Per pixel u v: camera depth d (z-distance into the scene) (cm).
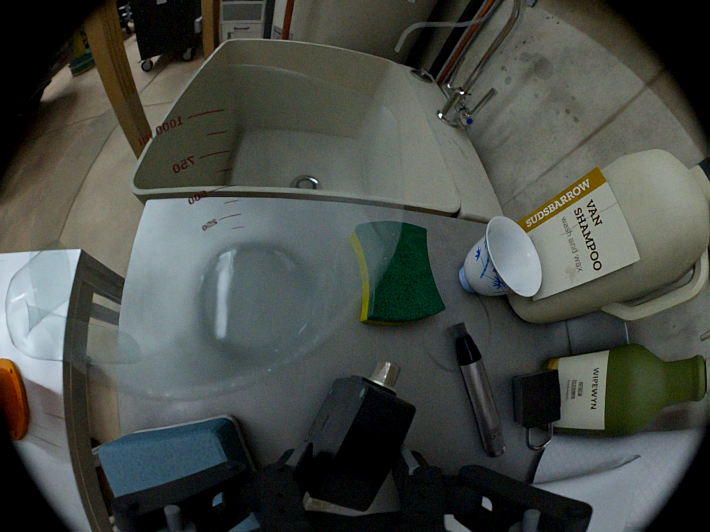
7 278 11.9
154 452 8.5
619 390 13.2
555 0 16.0
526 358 24.4
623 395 12.5
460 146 41.7
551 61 24.8
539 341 26.0
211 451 9.8
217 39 112.5
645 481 6.8
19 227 57.9
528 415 19.2
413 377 19.8
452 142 41.3
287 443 15.3
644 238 10.2
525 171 38.2
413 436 18.1
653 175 8.7
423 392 19.6
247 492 6.7
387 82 56.2
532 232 21.9
